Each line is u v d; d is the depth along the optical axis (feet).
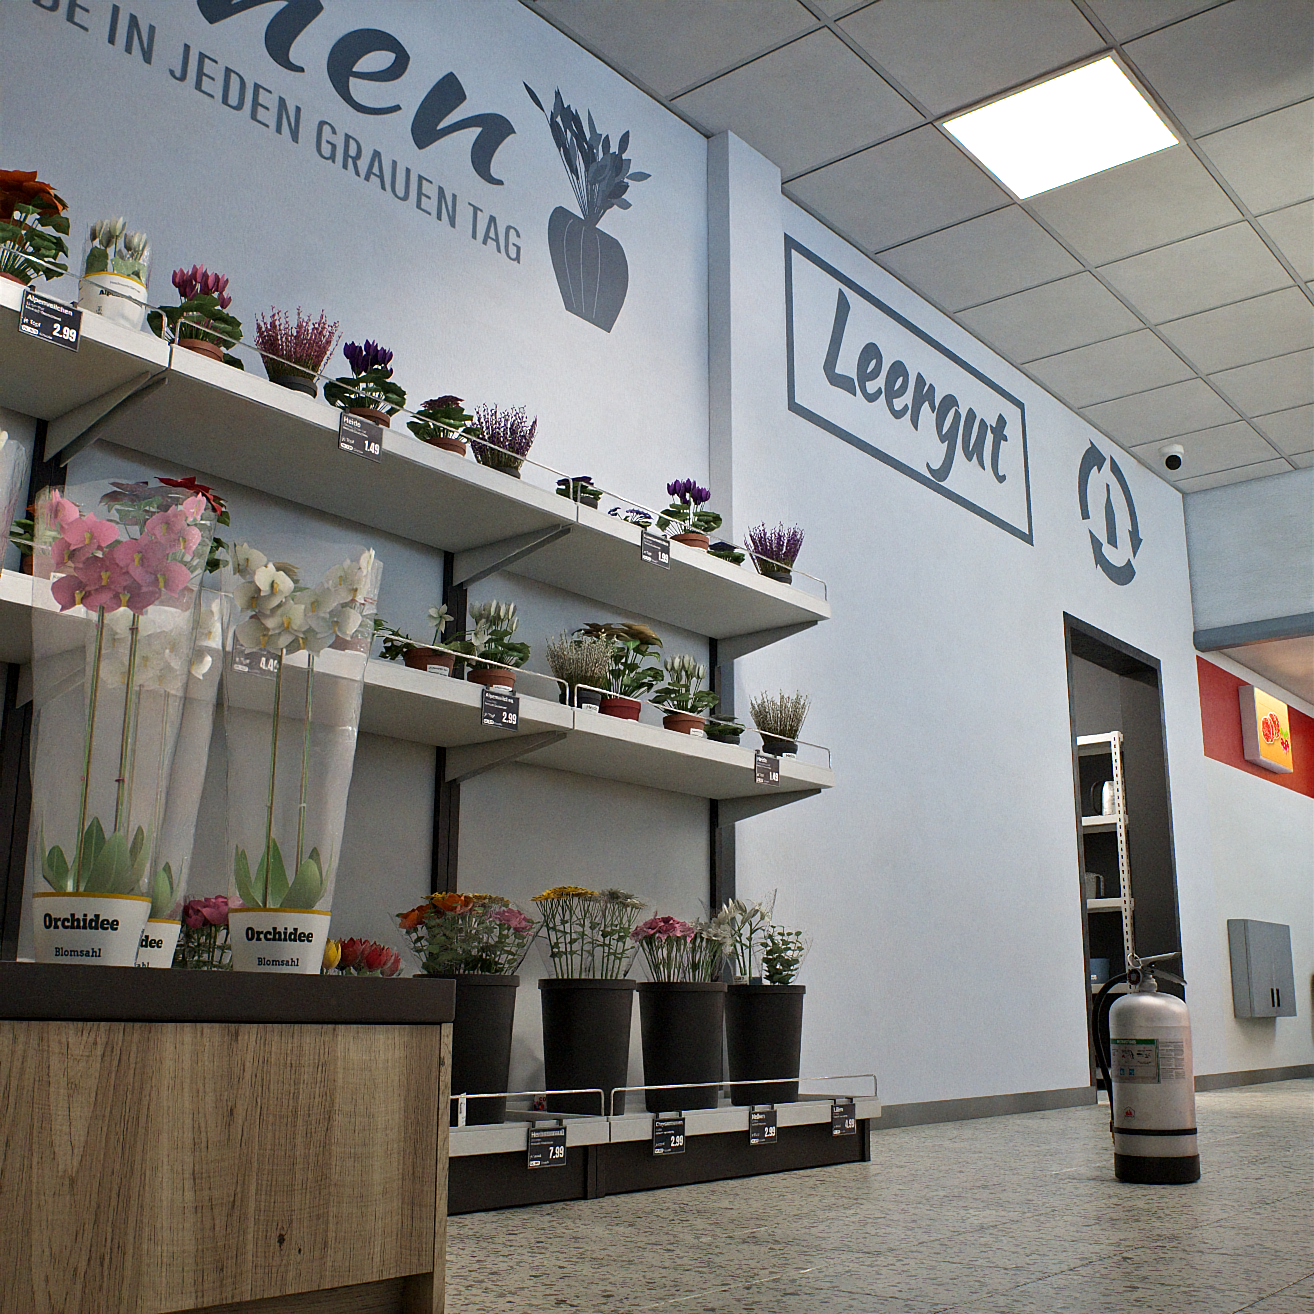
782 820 14.484
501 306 12.827
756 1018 12.026
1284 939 26.302
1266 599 25.173
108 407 8.499
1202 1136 14.265
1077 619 21.778
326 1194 5.205
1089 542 22.648
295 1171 5.120
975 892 18.024
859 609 16.844
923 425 18.814
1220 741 26.170
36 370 8.248
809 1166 11.674
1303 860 29.198
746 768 12.050
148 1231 4.650
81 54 9.834
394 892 10.665
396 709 9.799
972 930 17.821
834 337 17.343
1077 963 20.045
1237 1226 8.084
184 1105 4.824
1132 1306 5.872
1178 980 10.519
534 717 10.155
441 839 11.011
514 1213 8.781
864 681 16.690
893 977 16.234
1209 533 26.055
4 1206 4.300
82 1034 4.584
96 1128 4.570
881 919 16.216
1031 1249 7.388
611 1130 9.567
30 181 8.139
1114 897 25.261
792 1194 9.805
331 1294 5.347
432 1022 5.713
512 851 11.664
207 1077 4.908
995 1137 14.437
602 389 13.761
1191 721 25.106
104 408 8.529
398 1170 5.472
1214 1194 9.573
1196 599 25.986
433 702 9.576
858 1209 9.016
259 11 11.140
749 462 14.983
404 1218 5.458
